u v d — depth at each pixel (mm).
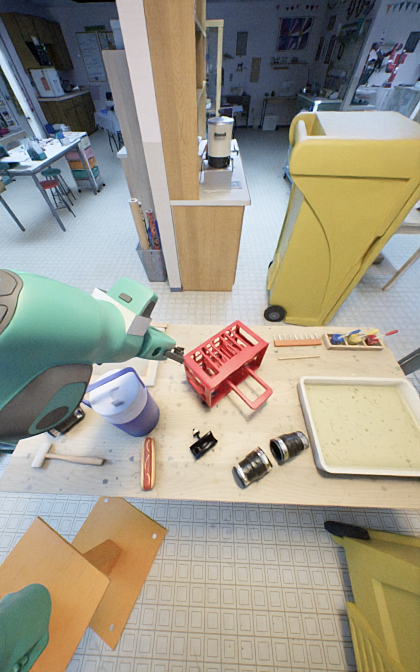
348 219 1185
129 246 2828
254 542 1101
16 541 1114
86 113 6504
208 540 1107
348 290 1531
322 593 994
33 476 648
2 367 163
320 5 5374
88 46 5988
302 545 1092
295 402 776
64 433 721
